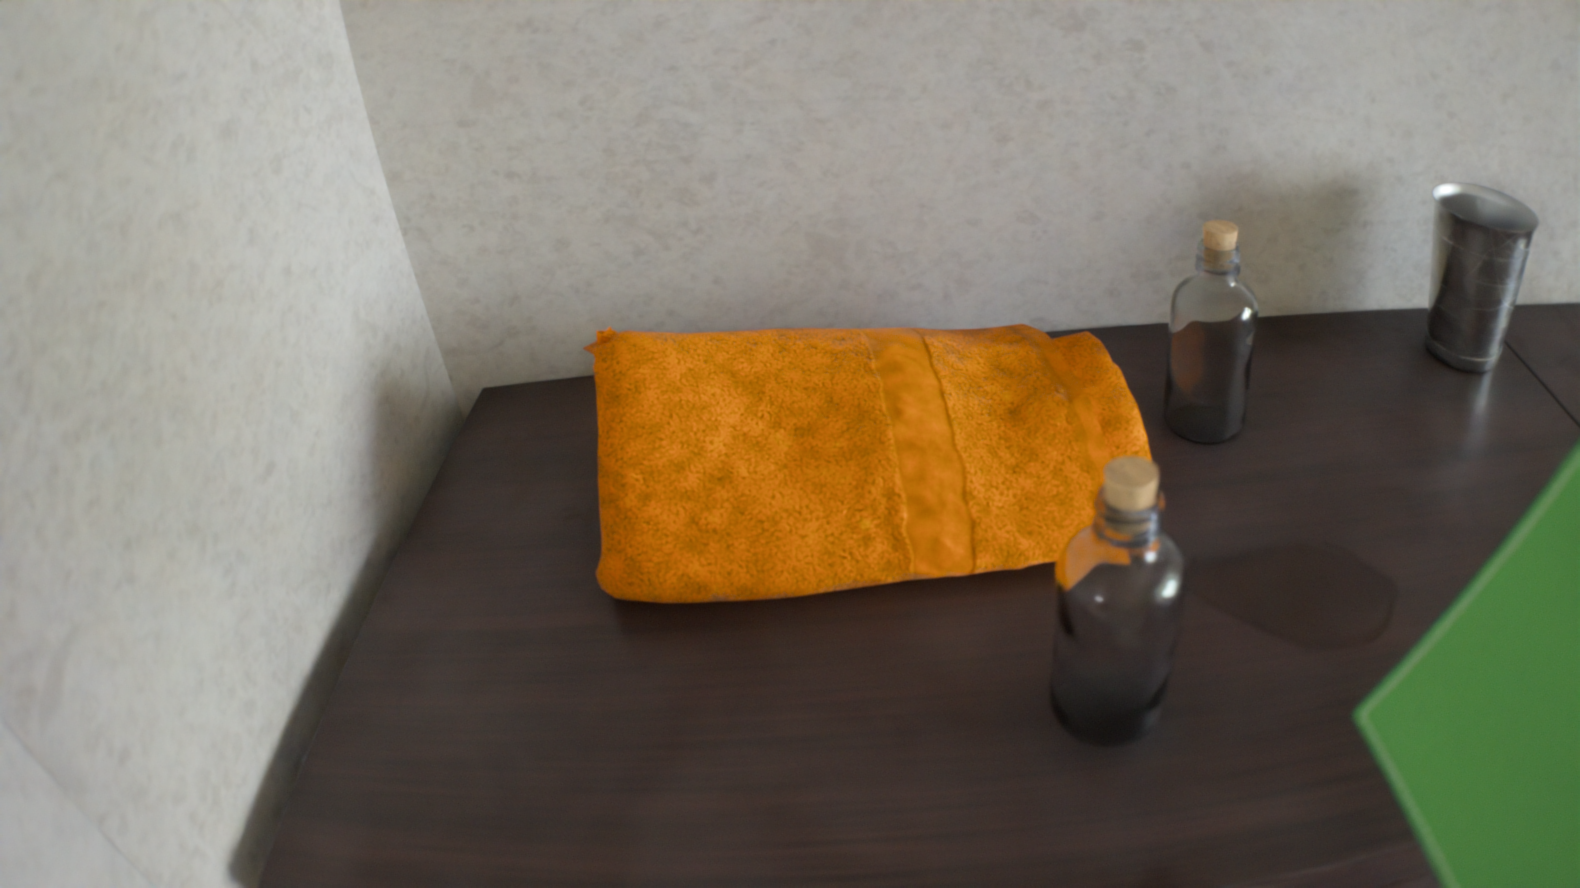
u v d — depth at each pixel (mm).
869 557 373
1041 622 356
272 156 378
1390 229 480
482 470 488
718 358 412
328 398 425
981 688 335
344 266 444
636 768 325
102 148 262
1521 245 390
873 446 384
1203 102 450
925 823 293
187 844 278
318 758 338
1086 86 450
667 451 388
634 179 488
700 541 374
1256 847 262
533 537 438
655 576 372
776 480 384
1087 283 513
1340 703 299
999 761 308
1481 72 417
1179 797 284
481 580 417
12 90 213
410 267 517
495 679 367
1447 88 426
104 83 258
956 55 445
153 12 280
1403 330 485
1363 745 283
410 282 517
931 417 391
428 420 530
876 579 376
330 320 430
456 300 531
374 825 311
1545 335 463
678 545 374
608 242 509
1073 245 501
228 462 343
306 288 409
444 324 540
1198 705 312
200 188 325
